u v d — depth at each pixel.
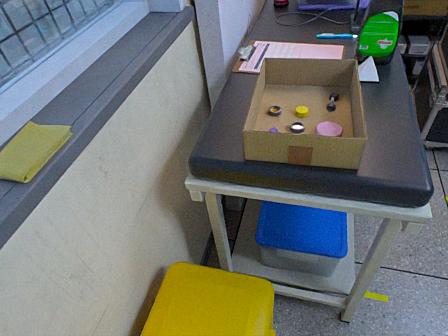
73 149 0.517
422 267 1.370
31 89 0.581
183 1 0.899
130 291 0.821
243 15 1.236
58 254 0.554
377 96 0.827
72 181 0.566
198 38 1.064
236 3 1.117
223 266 1.159
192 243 1.265
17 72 0.666
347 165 0.649
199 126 1.179
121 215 0.735
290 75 0.876
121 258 0.758
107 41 0.750
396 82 0.865
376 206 0.666
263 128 0.769
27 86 0.590
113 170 0.683
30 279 0.502
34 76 0.617
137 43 0.764
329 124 0.730
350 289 1.166
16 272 0.475
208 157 0.721
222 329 0.748
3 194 0.441
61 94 0.623
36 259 0.508
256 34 1.168
